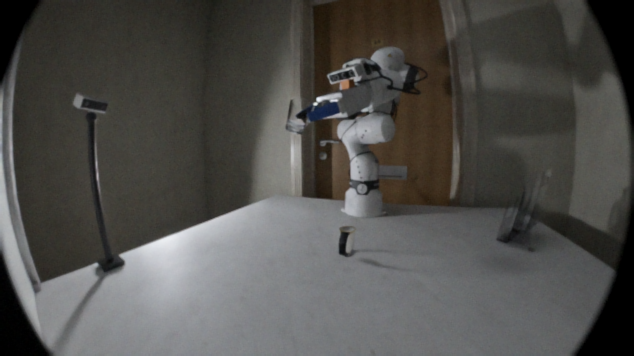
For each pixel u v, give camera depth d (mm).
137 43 952
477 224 619
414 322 264
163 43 1120
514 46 697
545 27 592
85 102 297
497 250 429
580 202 563
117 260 373
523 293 255
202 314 283
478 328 219
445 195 1066
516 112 745
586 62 447
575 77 546
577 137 592
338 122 1275
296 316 299
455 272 378
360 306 318
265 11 1225
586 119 516
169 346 204
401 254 488
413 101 1087
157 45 1083
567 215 648
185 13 1221
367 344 235
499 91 770
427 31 996
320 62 1277
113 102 887
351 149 811
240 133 1390
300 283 392
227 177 1480
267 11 1219
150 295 301
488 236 517
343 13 1175
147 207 1124
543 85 660
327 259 487
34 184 512
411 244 537
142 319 239
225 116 1434
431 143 1073
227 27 1368
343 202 1014
